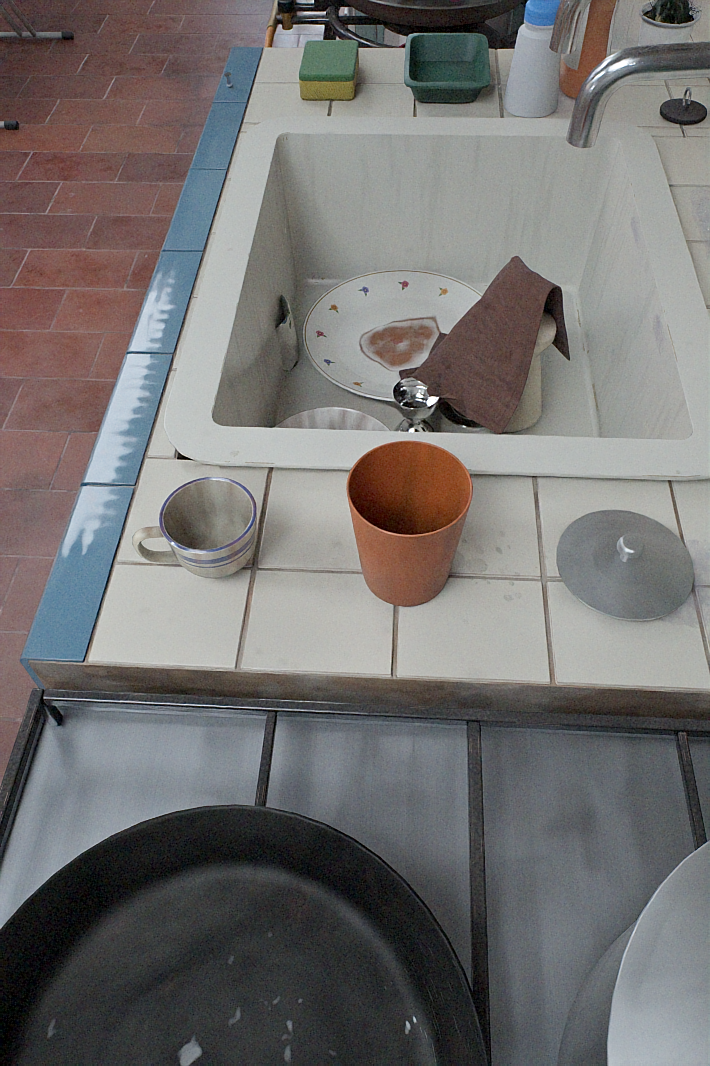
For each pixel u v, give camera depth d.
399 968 0.403
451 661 0.529
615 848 0.481
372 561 0.516
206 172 0.892
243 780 0.510
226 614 0.554
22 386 1.987
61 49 3.104
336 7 1.575
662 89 0.984
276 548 0.587
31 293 2.205
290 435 0.636
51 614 0.557
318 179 0.956
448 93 0.955
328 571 0.576
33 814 0.500
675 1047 0.270
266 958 0.409
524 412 0.857
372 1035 0.388
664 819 0.491
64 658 0.536
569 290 1.035
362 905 0.416
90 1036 0.390
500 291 0.781
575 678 0.520
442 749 0.520
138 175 2.553
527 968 0.444
